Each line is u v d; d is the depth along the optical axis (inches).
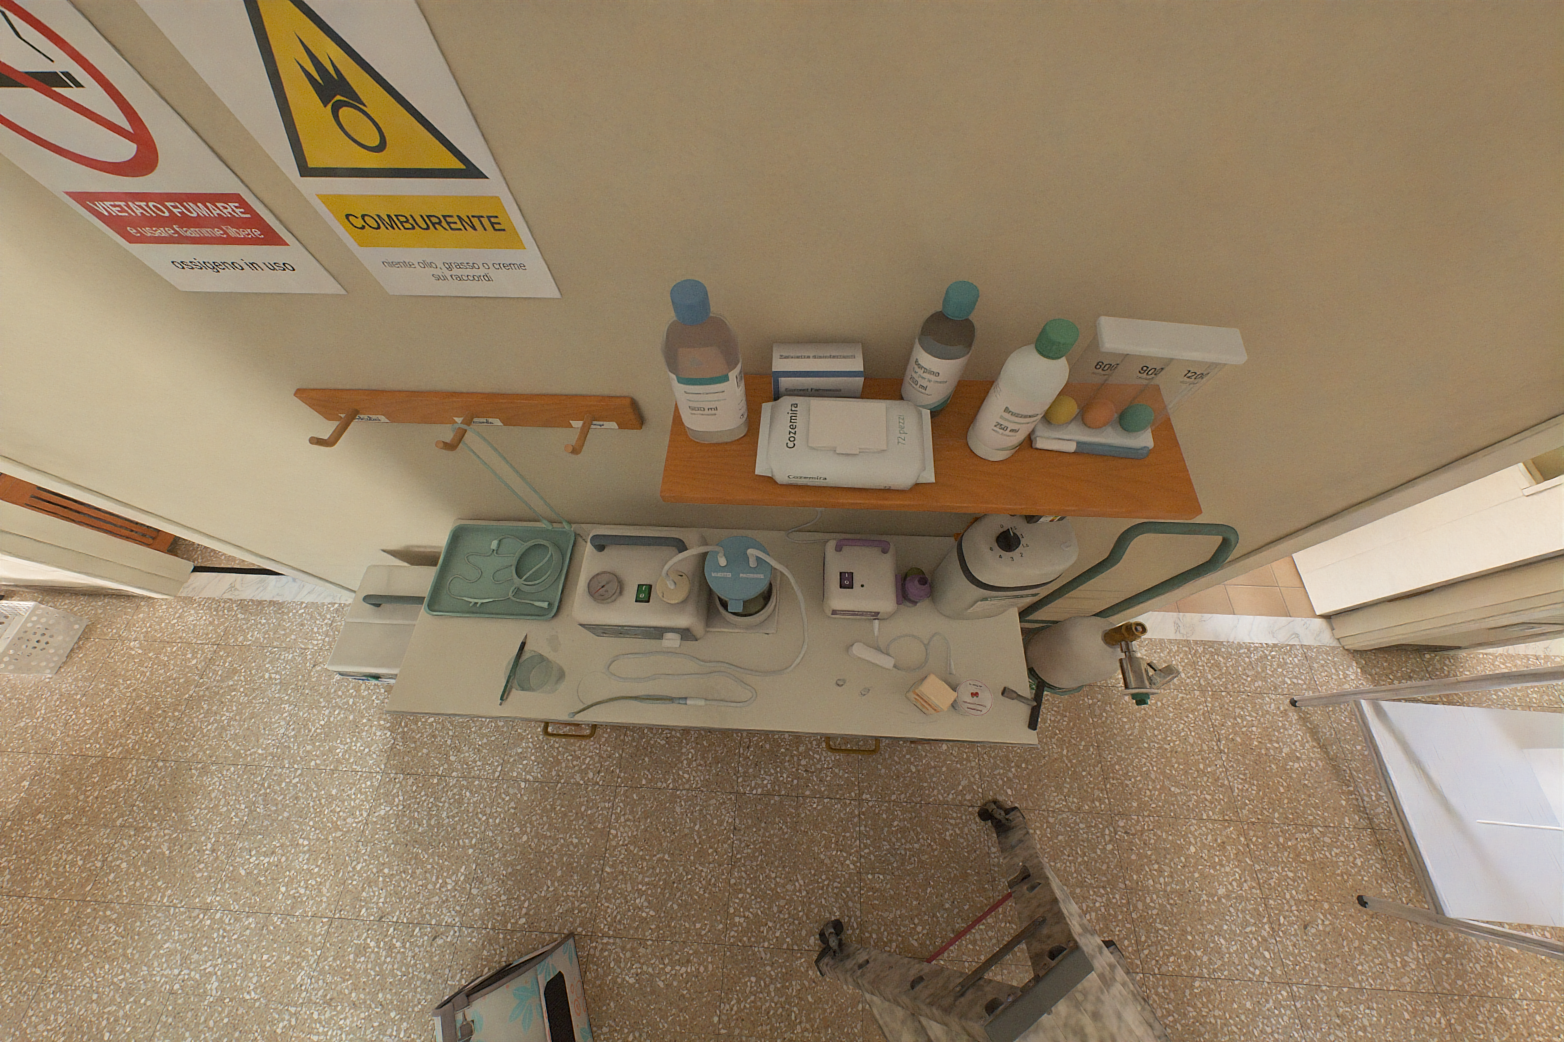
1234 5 12.23
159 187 17.59
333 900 57.76
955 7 12.50
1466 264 17.94
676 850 59.17
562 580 39.23
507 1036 44.35
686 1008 53.09
